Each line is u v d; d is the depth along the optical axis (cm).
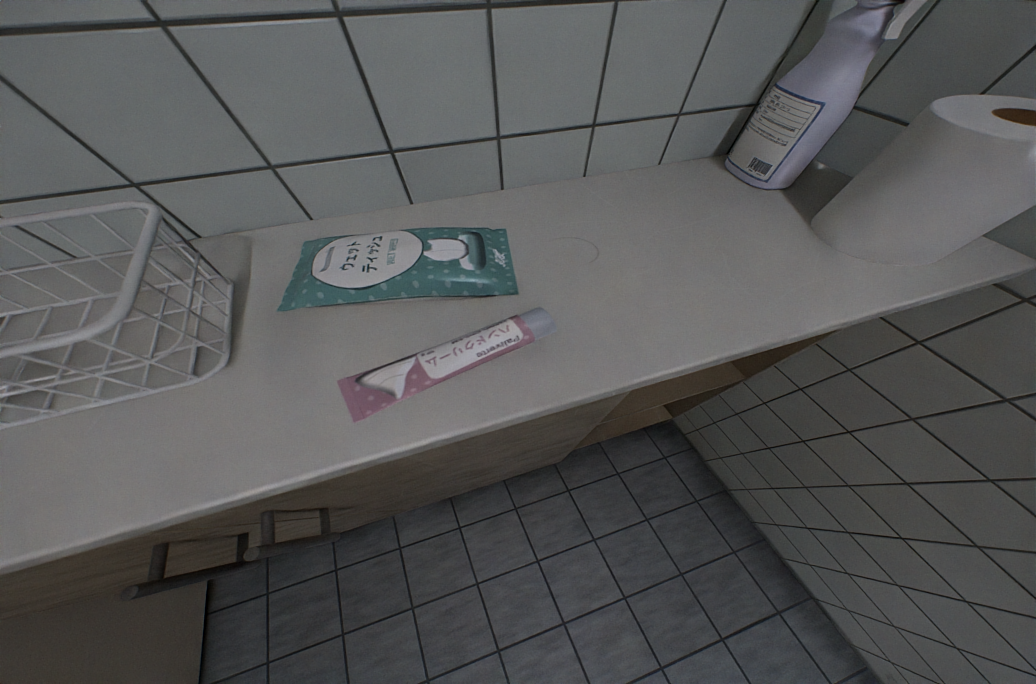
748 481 80.4
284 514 33.7
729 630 73.2
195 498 17.5
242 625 73.8
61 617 53.3
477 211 34.3
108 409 20.6
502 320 22.7
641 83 31.5
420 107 27.8
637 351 23.3
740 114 38.1
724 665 69.8
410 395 20.8
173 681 63.6
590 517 86.9
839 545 63.3
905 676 61.6
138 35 19.9
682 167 40.2
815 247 30.5
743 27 29.8
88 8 18.6
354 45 23.2
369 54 23.8
